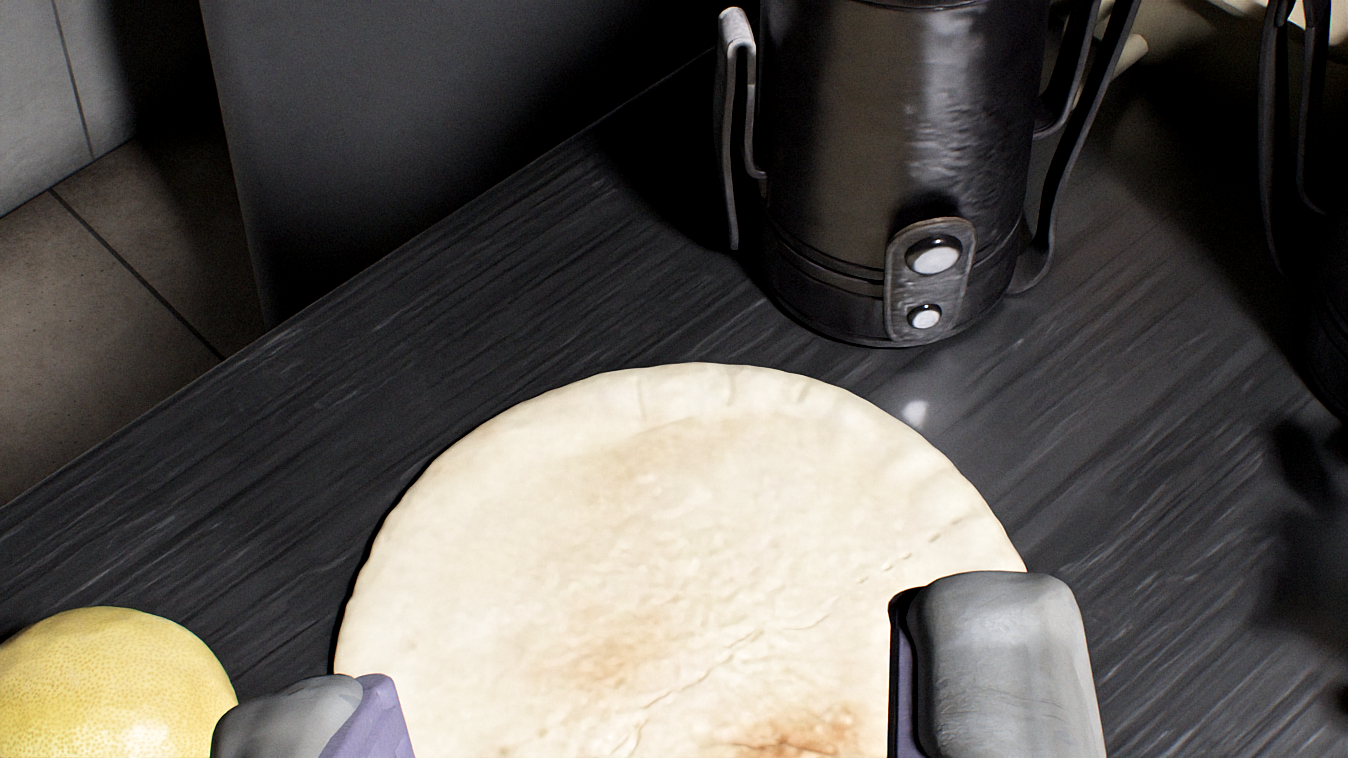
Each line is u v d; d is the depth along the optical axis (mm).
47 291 1700
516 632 607
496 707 593
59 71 1705
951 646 161
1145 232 705
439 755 585
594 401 654
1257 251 700
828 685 596
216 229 1736
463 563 620
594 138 731
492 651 603
